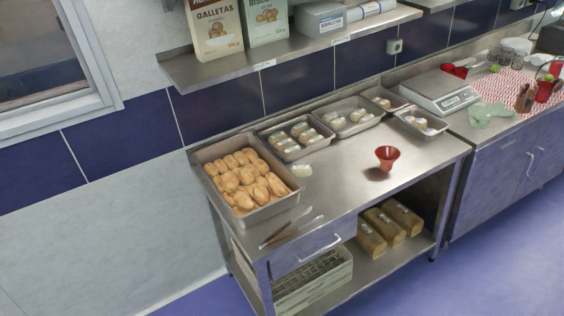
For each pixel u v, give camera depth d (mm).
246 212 1596
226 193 1696
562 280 2268
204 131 1906
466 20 2490
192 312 2300
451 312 2171
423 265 2424
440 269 2391
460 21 2465
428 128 2022
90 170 1708
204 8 1455
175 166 1924
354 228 1716
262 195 1611
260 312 2048
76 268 1932
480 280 2311
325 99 2159
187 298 2377
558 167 2652
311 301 2050
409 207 2567
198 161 1799
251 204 1580
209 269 2445
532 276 2304
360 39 2118
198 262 2361
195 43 1537
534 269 2339
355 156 1891
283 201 1594
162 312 2316
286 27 1674
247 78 1878
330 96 2168
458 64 2536
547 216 2646
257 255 1473
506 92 2234
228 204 1578
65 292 1971
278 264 1560
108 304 2162
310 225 1569
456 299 2229
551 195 2792
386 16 1806
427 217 2440
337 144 1979
